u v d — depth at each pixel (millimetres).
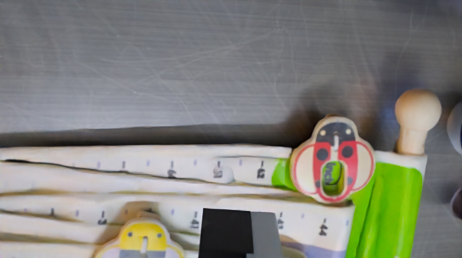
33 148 252
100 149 260
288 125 298
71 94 261
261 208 290
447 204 344
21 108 255
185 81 276
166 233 266
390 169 297
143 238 264
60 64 256
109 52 261
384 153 294
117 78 265
